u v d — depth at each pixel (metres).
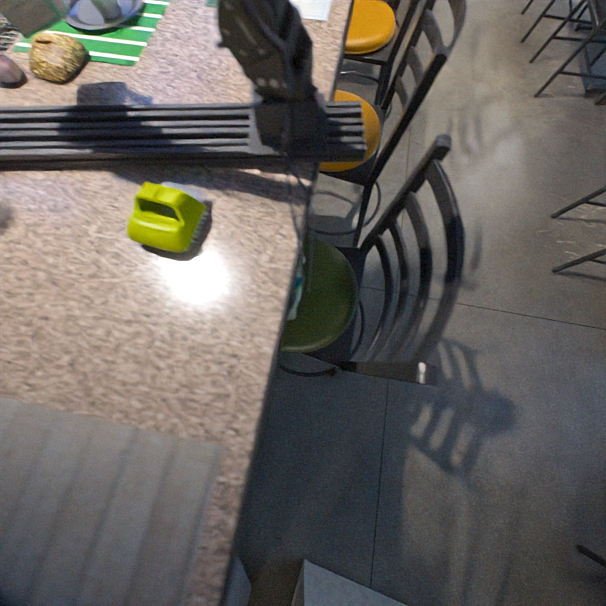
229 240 0.444
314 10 0.628
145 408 0.365
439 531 1.188
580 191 1.735
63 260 0.435
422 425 1.320
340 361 0.827
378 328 0.737
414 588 1.129
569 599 1.114
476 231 1.651
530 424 1.317
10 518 0.327
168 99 0.545
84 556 0.315
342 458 1.279
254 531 1.194
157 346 0.391
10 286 0.422
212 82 0.559
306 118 0.426
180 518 0.326
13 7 0.435
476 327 1.467
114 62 0.578
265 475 1.260
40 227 0.455
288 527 1.197
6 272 0.429
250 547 1.176
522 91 2.015
